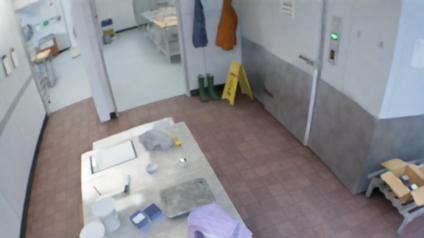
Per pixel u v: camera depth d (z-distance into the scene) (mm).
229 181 2846
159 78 4638
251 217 2562
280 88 3109
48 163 3297
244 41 3470
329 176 2857
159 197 1496
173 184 1549
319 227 2468
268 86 3351
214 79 3958
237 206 2645
